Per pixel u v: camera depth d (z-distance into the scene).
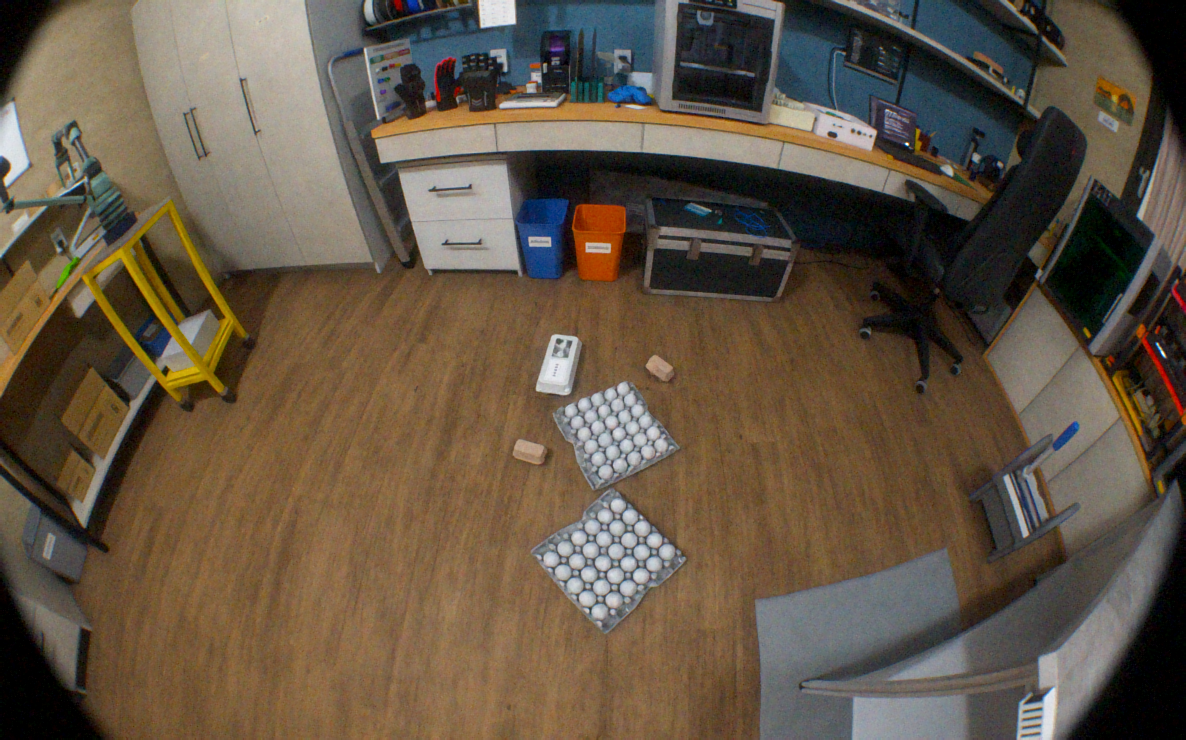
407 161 1.354
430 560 0.891
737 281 1.566
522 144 1.223
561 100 1.204
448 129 1.183
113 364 0.953
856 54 1.204
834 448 1.106
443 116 1.184
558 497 1.044
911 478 0.979
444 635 0.744
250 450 1.069
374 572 0.844
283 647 0.615
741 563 0.879
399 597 0.804
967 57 0.910
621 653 0.729
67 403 0.596
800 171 1.177
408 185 1.418
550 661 0.714
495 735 0.557
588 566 0.880
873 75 1.254
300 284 1.796
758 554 0.891
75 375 0.672
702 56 1.231
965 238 0.864
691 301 1.634
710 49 1.204
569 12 1.315
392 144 1.218
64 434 0.572
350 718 0.517
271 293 1.754
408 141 1.212
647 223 1.547
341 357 1.414
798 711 0.542
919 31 0.989
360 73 1.312
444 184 1.415
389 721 0.539
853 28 1.111
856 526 0.902
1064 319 0.757
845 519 0.925
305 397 1.263
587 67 1.512
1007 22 0.618
